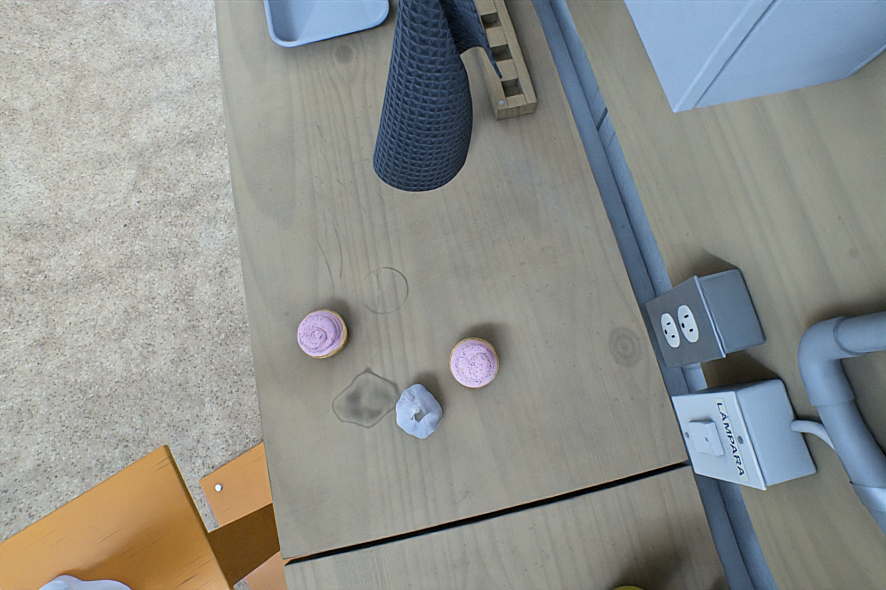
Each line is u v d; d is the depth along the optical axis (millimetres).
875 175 273
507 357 652
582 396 636
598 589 575
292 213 713
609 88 590
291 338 664
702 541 586
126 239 1651
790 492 411
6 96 1814
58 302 1596
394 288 680
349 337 663
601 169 809
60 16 1911
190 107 1784
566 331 659
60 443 1474
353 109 757
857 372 315
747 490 478
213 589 610
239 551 902
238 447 1464
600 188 800
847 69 265
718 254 447
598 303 669
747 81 253
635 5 279
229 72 781
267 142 745
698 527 591
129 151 1742
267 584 1350
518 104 722
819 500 379
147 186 1702
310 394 644
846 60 255
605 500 603
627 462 614
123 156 1737
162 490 643
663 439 620
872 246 284
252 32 801
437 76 453
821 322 316
